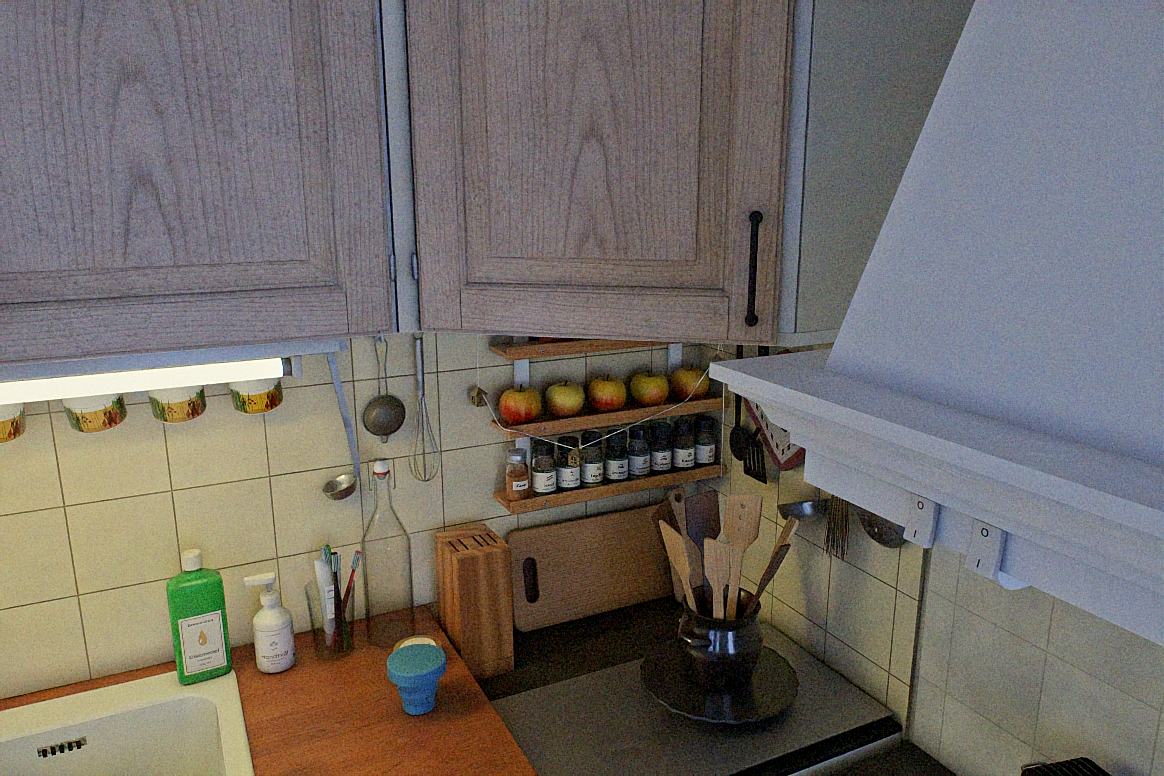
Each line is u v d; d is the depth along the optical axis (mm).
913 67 1102
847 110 1069
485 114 1110
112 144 987
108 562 1387
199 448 1413
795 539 1612
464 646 1510
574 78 1072
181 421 1305
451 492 1635
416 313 1203
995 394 477
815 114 1048
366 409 1504
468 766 1205
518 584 1688
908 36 1088
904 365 534
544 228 1125
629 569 1798
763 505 1689
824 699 1451
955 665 1302
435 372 1570
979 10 535
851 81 1062
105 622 1404
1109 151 446
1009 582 709
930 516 507
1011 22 513
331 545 1550
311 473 1506
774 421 608
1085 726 1120
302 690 1383
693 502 1507
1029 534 447
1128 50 447
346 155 1104
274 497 1485
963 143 527
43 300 995
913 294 539
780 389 550
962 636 1285
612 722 1390
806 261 1090
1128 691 1063
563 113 1085
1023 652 1193
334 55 1073
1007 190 494
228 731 1267
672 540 1369
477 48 1094
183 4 990
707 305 1101
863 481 562
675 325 1116
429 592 1658
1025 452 417
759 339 1097
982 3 534
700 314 1106
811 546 1573
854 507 1461
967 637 1276
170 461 1397
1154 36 437
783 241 1083
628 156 1080
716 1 1021
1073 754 1140
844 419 500
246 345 1117
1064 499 381
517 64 1084
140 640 1435
